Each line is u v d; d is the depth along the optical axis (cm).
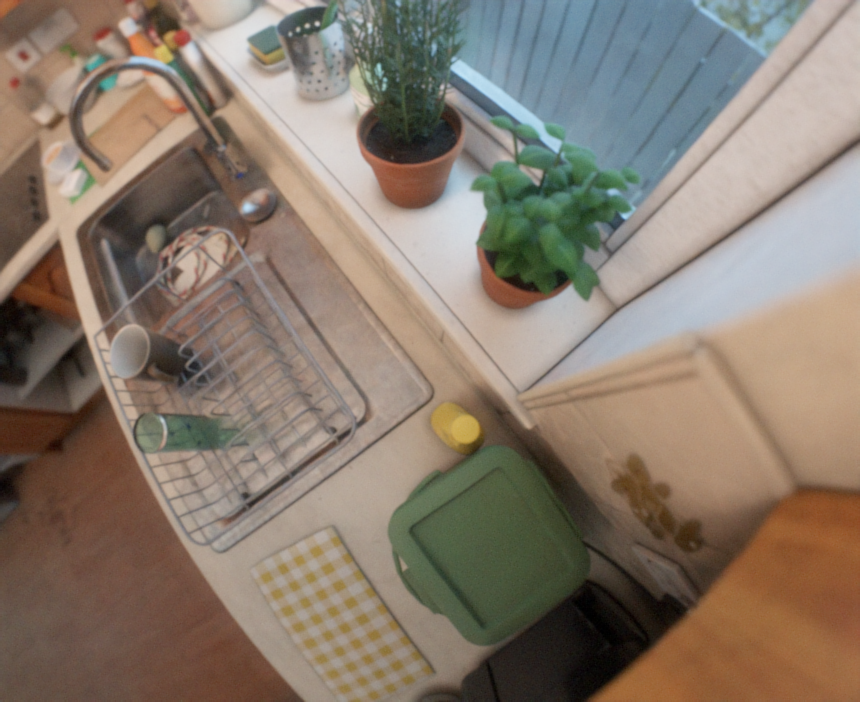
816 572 7.4
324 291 62.9
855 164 9.9
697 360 12.7
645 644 34.3
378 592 52.1
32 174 74.1
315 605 50.8
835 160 12.9
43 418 116.2
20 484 139.5
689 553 23.9
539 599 35.1
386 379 59.4
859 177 8.7
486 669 44.7
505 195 27.0
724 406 12.5
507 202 27.1
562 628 43.5
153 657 121.8
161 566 133.0
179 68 59.4
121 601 127.9
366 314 61.7
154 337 50.6
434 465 56.6
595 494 38.0
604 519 41.4
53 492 139.2
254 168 69.4
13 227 69.8
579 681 32.0
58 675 114.2
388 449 57.2
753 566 9.9
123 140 73.4
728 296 13.1
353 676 47.8
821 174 13.6
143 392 54.7
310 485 55.6
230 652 124.5
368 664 48.4
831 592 6.4
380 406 58.5
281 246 65.0
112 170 71.6
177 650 123.4
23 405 105.0
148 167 71.2
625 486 28.0
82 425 147.4
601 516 41.8
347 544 53.9
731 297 12.6
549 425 37.3
